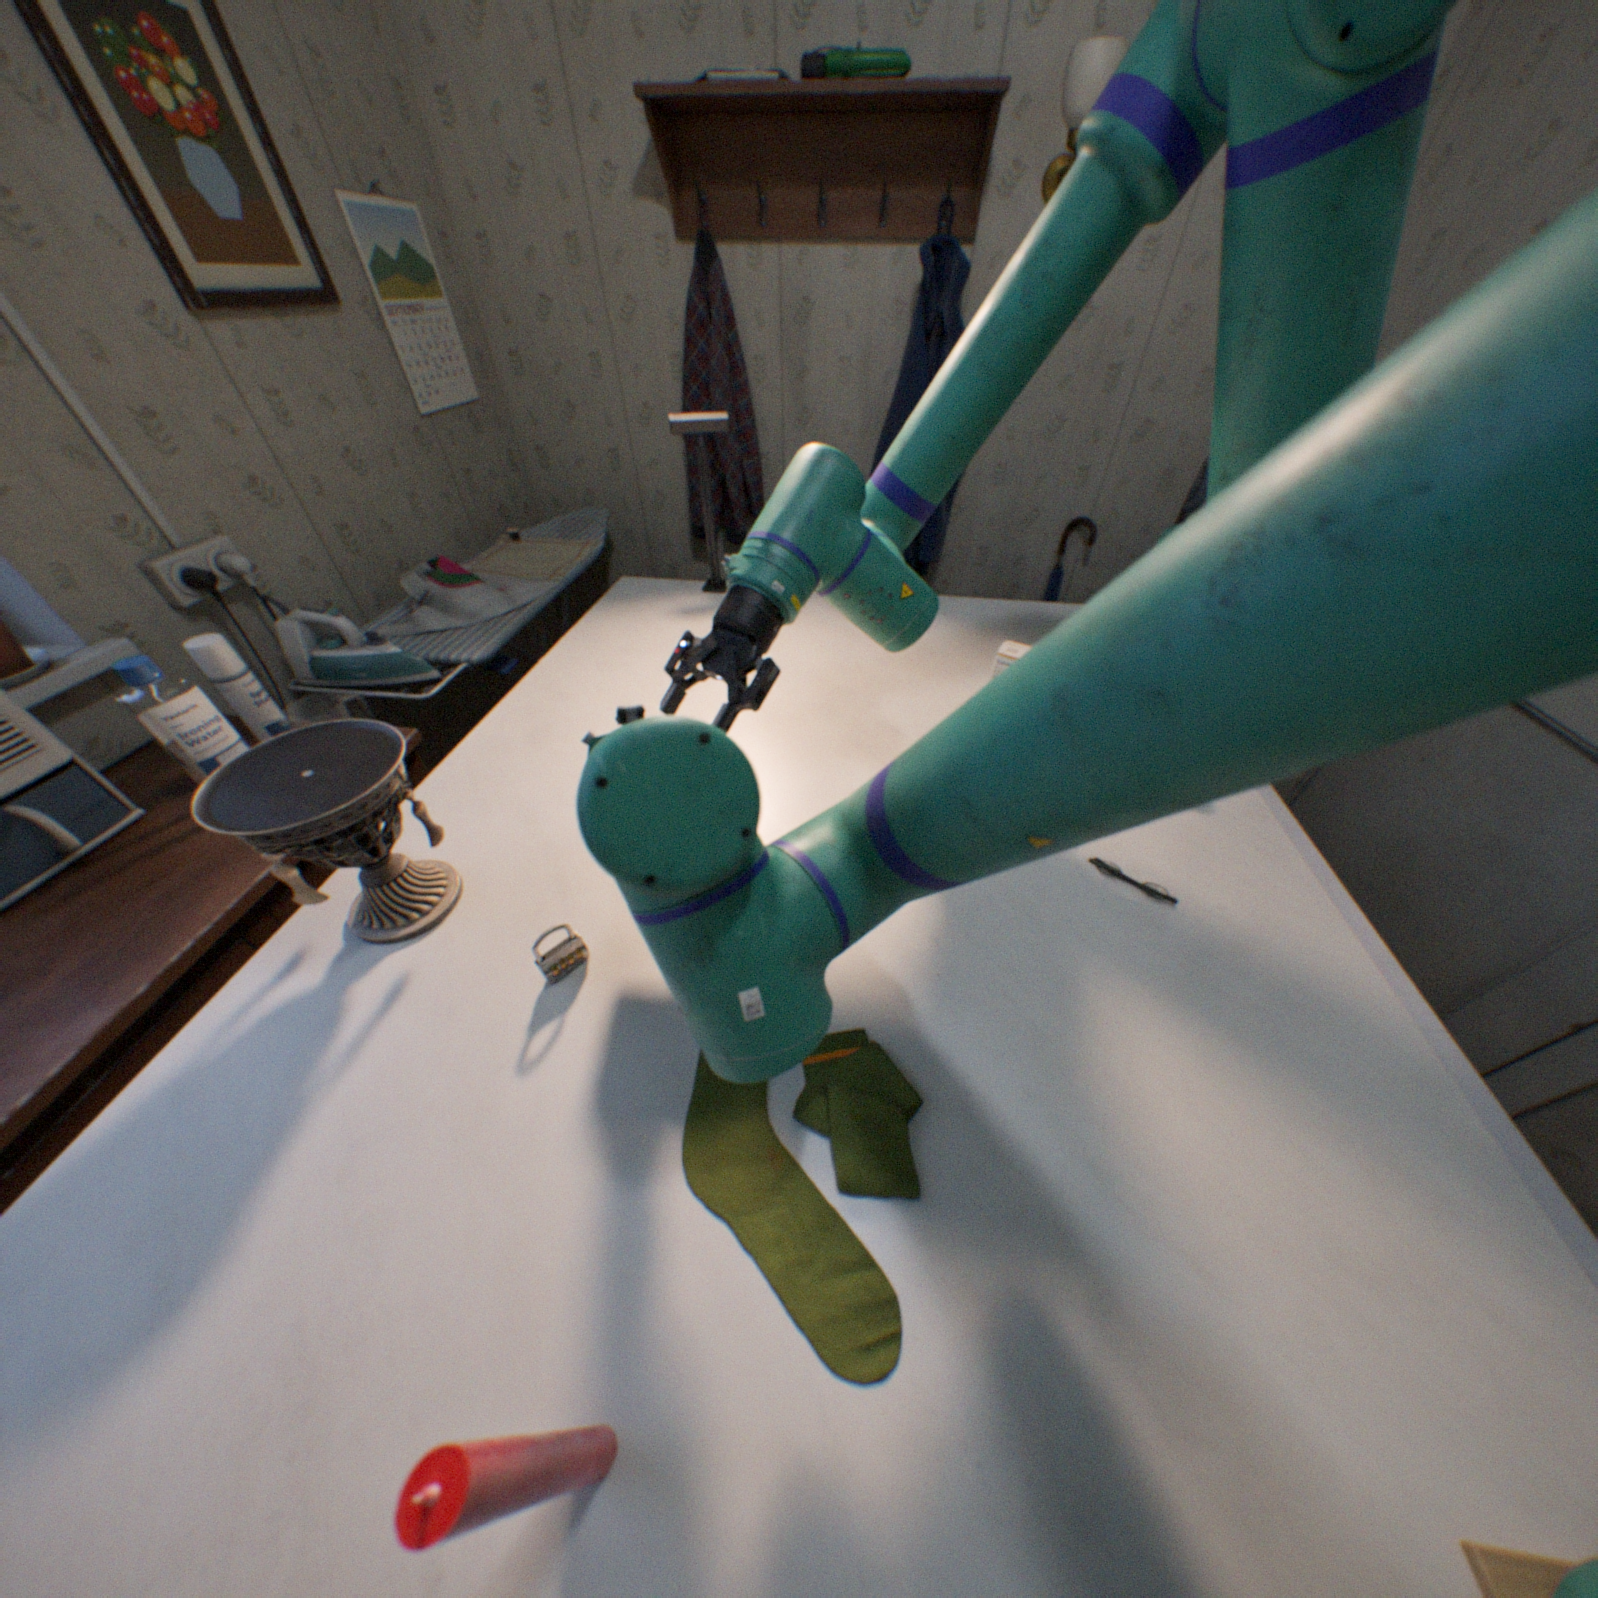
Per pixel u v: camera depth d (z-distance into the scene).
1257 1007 0.614
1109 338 1.605
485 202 1.558
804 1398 0.397
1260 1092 0.549
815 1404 0.395
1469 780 1.079
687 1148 0.508
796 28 1.302
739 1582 0.341
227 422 1.083
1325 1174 0.499
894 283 1.577
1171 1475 0.372
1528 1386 0.404
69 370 0.868
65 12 0.828
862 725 0.997
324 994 0.617
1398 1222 0.474
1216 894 0.727
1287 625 0.154
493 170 1.514
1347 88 0.418
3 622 0.817
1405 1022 0.603
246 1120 0.525
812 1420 0.389
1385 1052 0.579
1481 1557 0.342
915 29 1.285
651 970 0.641
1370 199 0.456
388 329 1.404
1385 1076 0.561
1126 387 1.674
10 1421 0.386
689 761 0.294
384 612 1.470
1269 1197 0.486
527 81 1.402
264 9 1.089
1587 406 0.106
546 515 2.119
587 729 0.982
